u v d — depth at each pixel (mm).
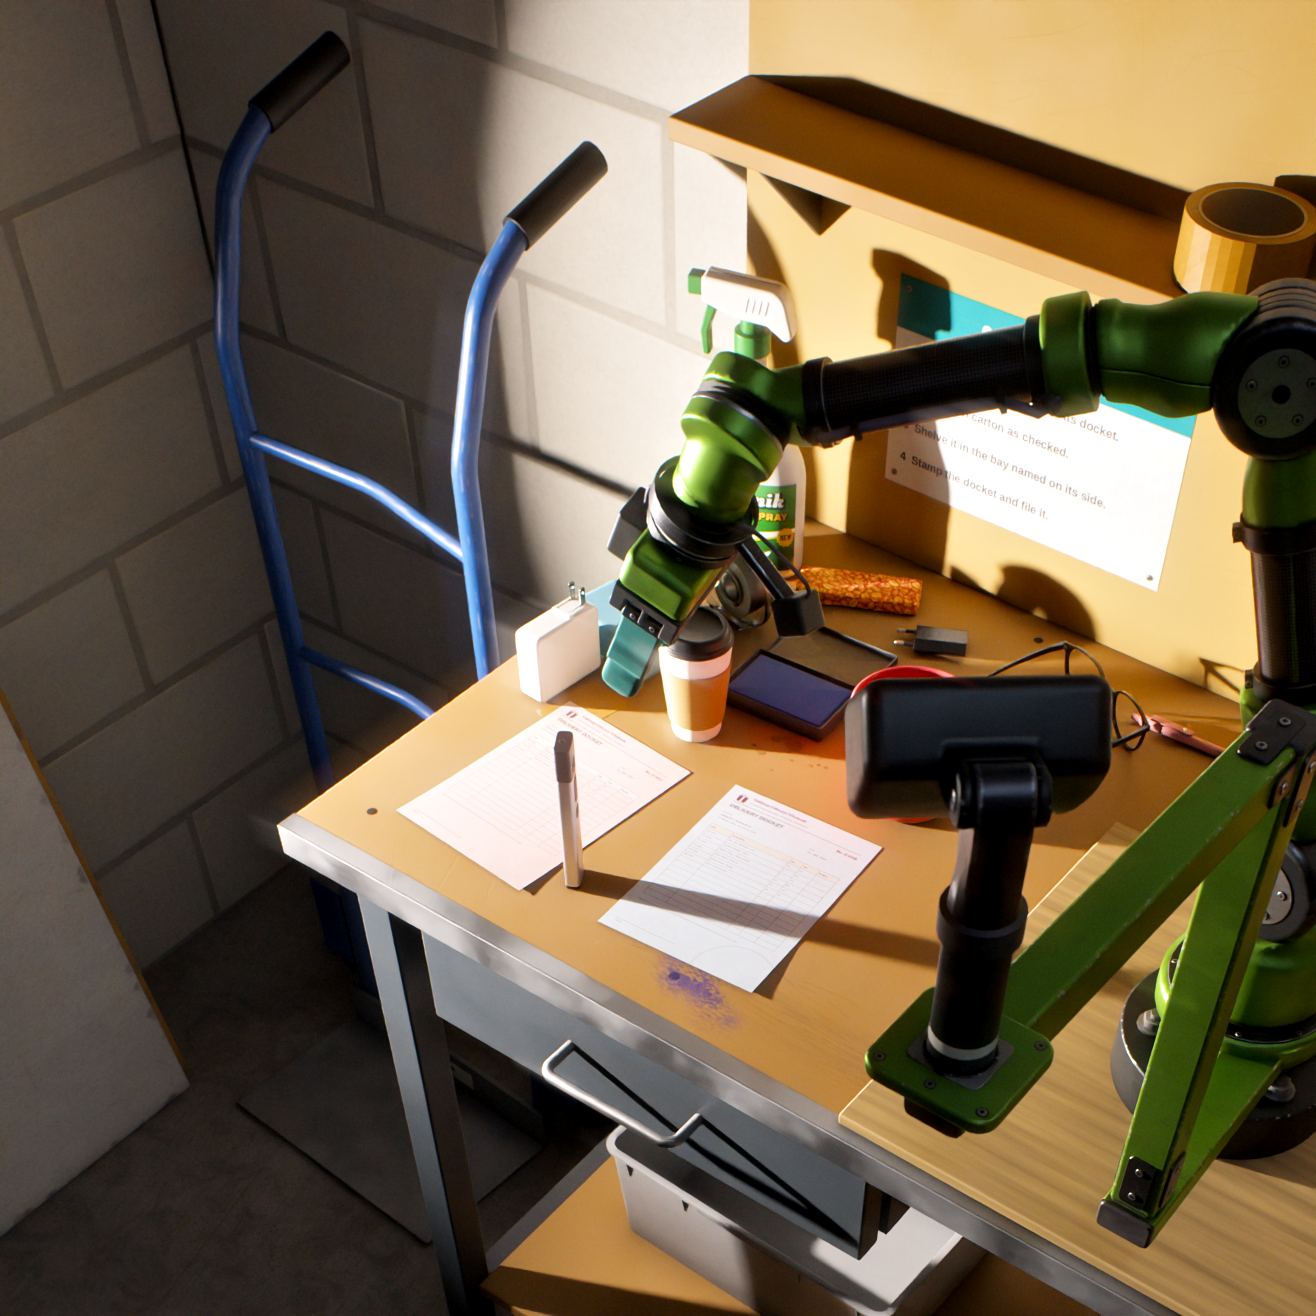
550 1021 1547
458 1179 1908
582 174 1594
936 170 1431
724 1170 1544
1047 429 1582
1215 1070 1247
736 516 1103
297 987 2633
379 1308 2306
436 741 1575
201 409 2224
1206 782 844
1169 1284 1246
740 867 1496
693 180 1672
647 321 1813
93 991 2310
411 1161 2436
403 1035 1715
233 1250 2350
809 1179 1474
